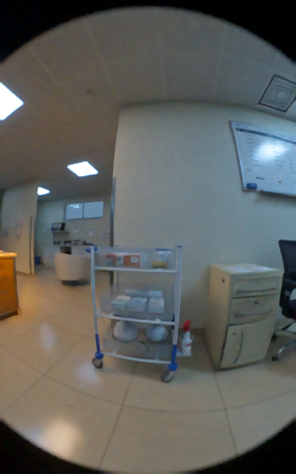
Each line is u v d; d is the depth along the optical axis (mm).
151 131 1395
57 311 1634
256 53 490
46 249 4614
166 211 1349
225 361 741
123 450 263
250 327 736
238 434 268
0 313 1027
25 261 3132
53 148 2158
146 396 609
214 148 1282
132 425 408
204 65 813
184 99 1321
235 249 1235
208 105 1292
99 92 1200
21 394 404
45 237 5246
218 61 726
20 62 493
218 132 1274
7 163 2182
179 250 752
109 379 730
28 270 3105
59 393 524
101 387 650
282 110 1028
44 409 379
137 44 649
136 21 417
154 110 1398
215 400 522
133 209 1400
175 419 440
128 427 394
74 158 2629
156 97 1328
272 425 232
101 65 843
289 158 1107
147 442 313
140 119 1421
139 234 1384
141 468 179
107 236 4727
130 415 470
